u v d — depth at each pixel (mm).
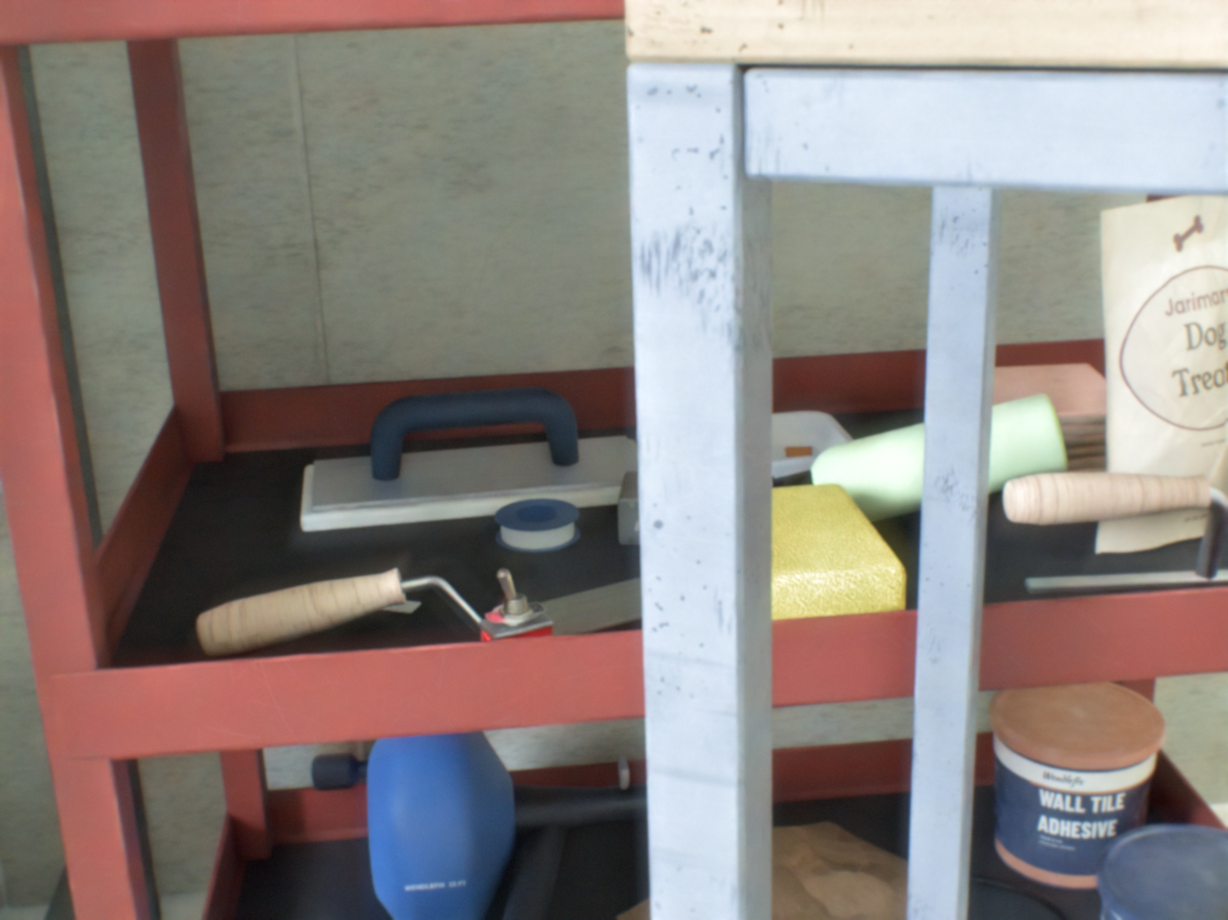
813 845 1209
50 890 1333
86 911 778
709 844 395
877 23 315
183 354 1106
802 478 973
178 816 1322
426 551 967
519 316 1209
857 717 1355
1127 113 304
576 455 1061
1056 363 1201
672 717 387
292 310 1191
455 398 1035
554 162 1173
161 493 1042
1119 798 1143
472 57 1143
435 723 762
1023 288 1242
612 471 1047
